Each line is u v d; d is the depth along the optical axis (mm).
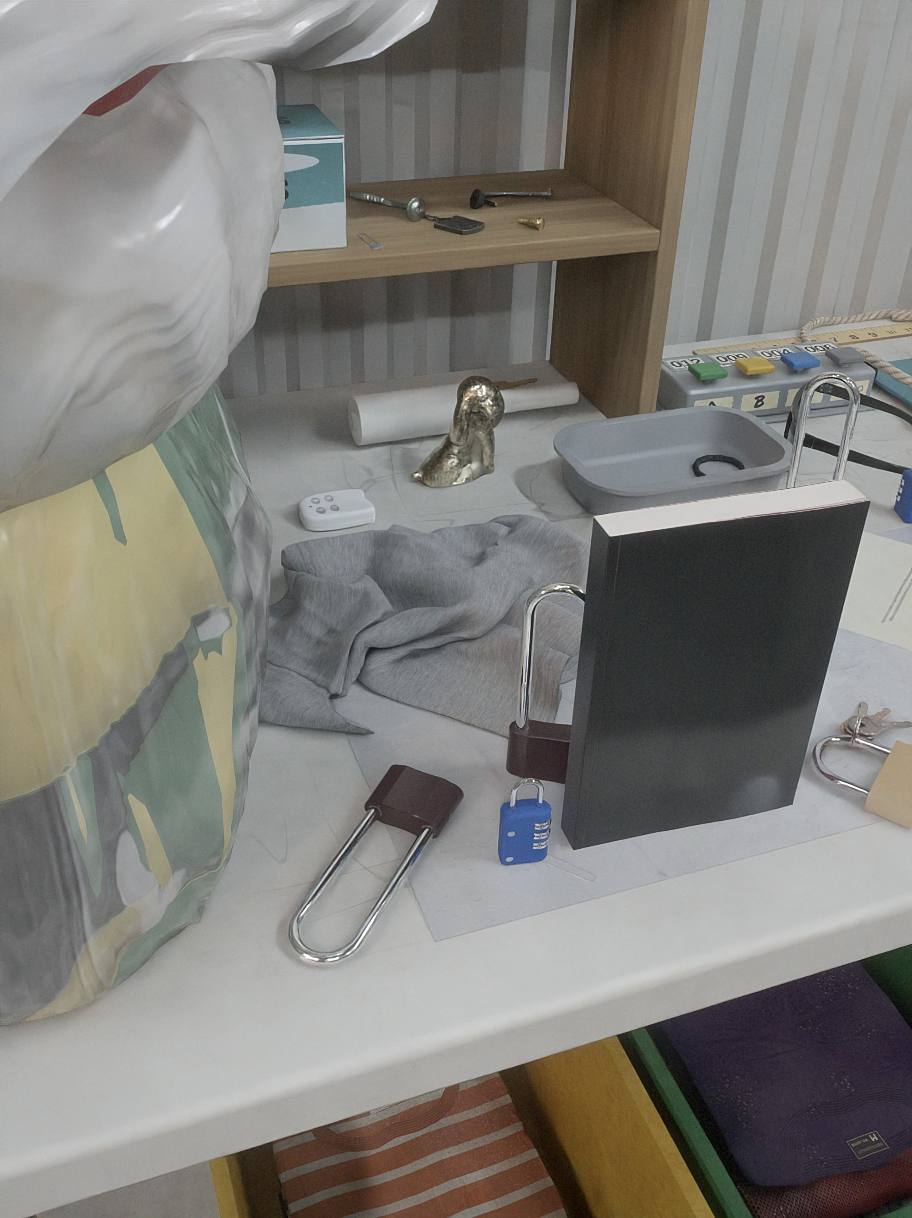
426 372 1258
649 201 1004
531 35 1115
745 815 709
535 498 1021
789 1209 1141
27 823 483
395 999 598
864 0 1209
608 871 671
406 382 1211
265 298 1167
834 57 1233
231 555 542
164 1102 548
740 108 1220
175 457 505
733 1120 1175
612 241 984
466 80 1118
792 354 1158
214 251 412
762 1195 1150
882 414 1178
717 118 1226
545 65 1135
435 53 1082
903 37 1248
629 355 1086
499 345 1269
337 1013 590
